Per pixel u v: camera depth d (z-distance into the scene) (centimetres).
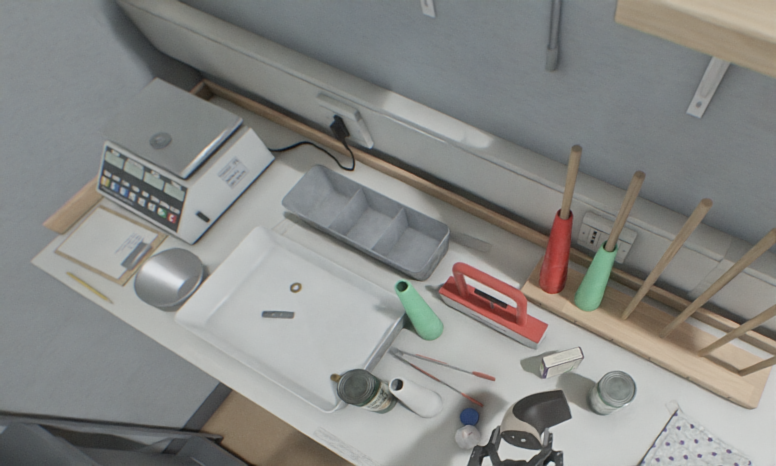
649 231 58.0
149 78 87.4
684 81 41.2
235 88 93.1
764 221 51.4
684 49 38.6
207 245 74.3
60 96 76.8
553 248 54.8
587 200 59.1
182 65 91.5
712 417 63.0
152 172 69.7
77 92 78.6
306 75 67.3
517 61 49.1
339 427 63.1
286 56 68.8
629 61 42.3
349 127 71.4
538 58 47.3
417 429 62.8
